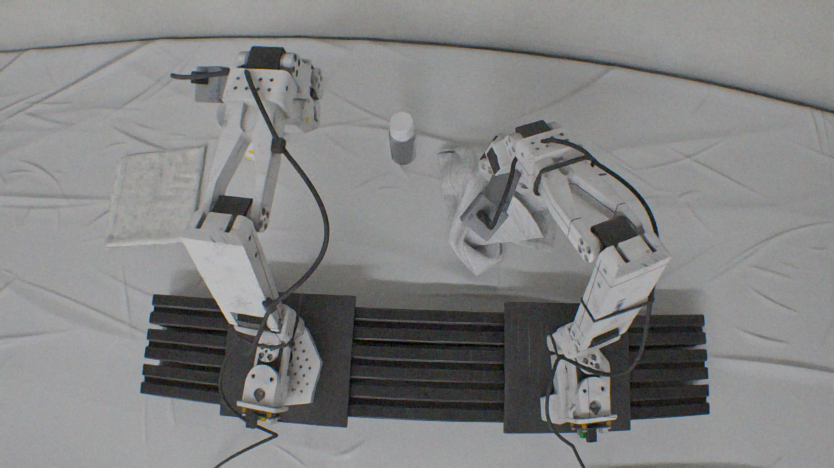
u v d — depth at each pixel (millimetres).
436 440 552
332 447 549
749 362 574
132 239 622
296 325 472
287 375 511
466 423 559
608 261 316
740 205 648
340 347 542
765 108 695
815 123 689
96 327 590
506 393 525
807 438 536
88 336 586
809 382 562
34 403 553
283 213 644
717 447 540
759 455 533
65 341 583
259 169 350
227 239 319
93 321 593
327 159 669
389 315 559
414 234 634
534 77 705
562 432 510
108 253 626
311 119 465
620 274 310
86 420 549
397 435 554
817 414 546
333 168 665
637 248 316
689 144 680
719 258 623
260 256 354
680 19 608
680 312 599
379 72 710
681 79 704
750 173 666
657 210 644
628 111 695
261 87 351
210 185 349
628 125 689
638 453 542
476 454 547
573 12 636
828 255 623
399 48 715
